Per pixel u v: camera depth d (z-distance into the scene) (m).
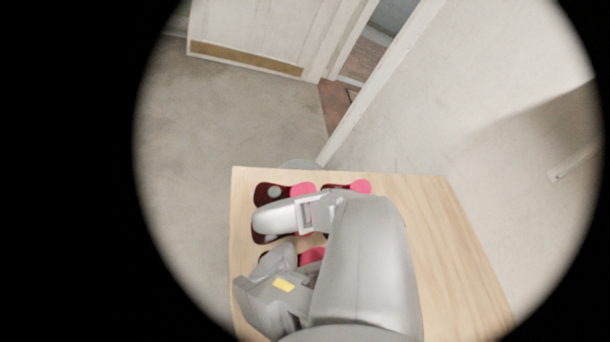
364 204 0.109
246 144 1.299
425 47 0.761
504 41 0.521
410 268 0.076
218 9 1.285
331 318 0.056
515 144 0.481
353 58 3.099
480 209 0.533
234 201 0.279
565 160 0.386
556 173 0.392
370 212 0.099
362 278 0.067
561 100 0.404
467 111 0.598
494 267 0.477
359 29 1.965
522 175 0.459
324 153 1.374
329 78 2.324
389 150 0.861
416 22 0.797
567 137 0.390
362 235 0.083
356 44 3.572
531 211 0.432
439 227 0.471
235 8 1.327
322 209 0.135
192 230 0.858
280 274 0.100
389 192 0.457
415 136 0.753
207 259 0.823
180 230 0.826
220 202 1.008
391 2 4.602
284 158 1.390
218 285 0.783
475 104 0.579
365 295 0.062
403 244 0.084
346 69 2.737
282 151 1.416
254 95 1.594
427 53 0.750
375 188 0.442
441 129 0.666
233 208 0.273
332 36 1.791
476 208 0.542
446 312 0.337
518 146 0.475
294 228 0.142
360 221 0.093
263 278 0.097
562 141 0.398
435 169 0.667
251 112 1.477
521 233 0.442
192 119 1.186
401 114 0.827
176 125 1.104
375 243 0.079
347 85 2.478
